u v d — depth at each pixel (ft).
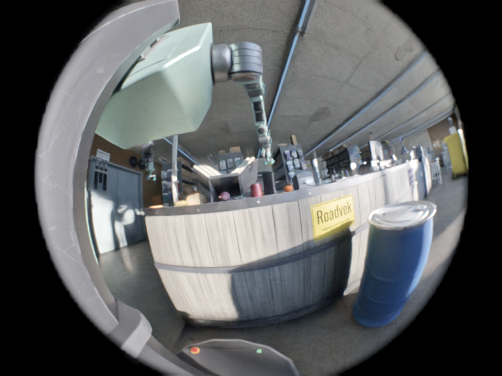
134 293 1.638
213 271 1.718
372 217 1.617
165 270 1.660
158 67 0.283
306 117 8.648
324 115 8.311
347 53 2.623
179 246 1.804
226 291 1.686
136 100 0.375
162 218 1.872
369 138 13.404
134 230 7.345
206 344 0.559
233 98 6.011
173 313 1.539
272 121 8.637
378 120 8.087
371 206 2.154
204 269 1.712
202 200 2.945
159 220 1.859
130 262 3.652
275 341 0.906
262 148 2.685
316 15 1.274
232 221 1.961
